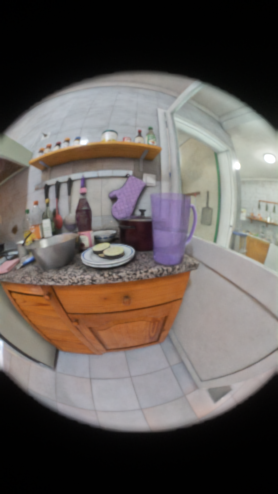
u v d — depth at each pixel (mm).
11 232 385
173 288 376
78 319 324
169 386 271
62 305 293
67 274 248
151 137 355
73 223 538
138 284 325
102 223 606
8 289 184
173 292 385
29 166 268
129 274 280
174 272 319
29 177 311
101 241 493
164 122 367
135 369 440
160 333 532
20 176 262
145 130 403
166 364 471
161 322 475
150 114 318
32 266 259
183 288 394
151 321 441
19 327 197
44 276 220
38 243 289
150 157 476
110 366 444
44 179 375
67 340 378
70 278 239
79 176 453
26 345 167
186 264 327
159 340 578
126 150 393
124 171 514
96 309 323
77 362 400
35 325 291
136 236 414
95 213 572
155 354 573
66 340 376
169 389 244
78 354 478
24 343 162
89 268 291
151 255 399
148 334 490
